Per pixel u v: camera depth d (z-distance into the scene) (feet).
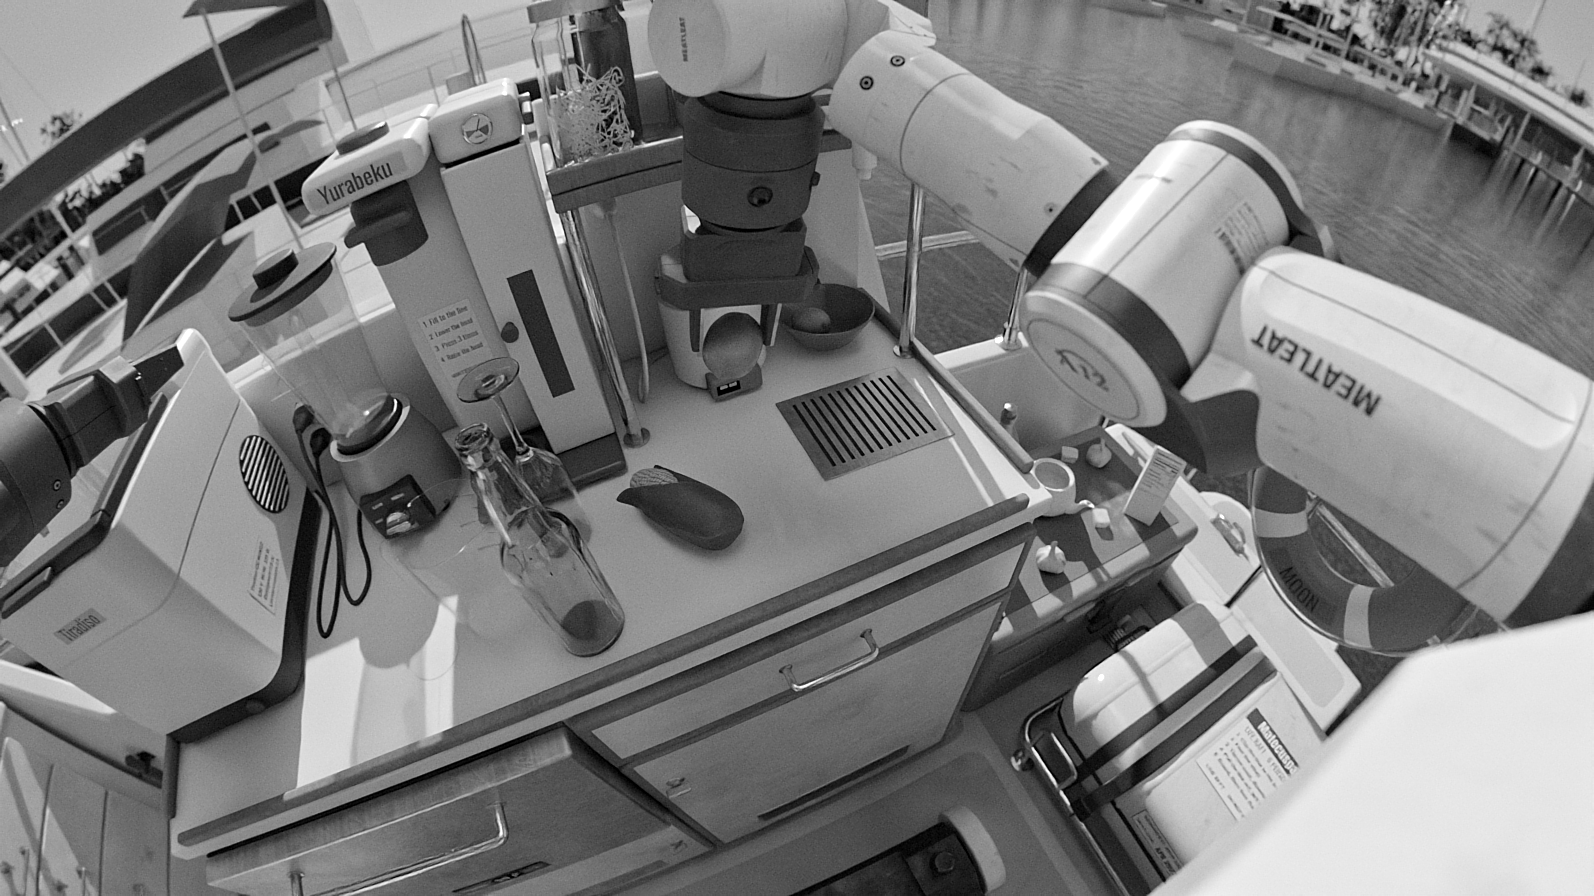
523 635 1.730
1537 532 0.336
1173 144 0.657
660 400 2.401
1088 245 0.676
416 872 1.482
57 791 1.536
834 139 1.667
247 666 1.293
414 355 1.986
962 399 2.353
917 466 2.180
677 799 2.575
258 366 1.719
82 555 0.746
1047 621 3.630
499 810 1.646
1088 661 4.897
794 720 2.459
